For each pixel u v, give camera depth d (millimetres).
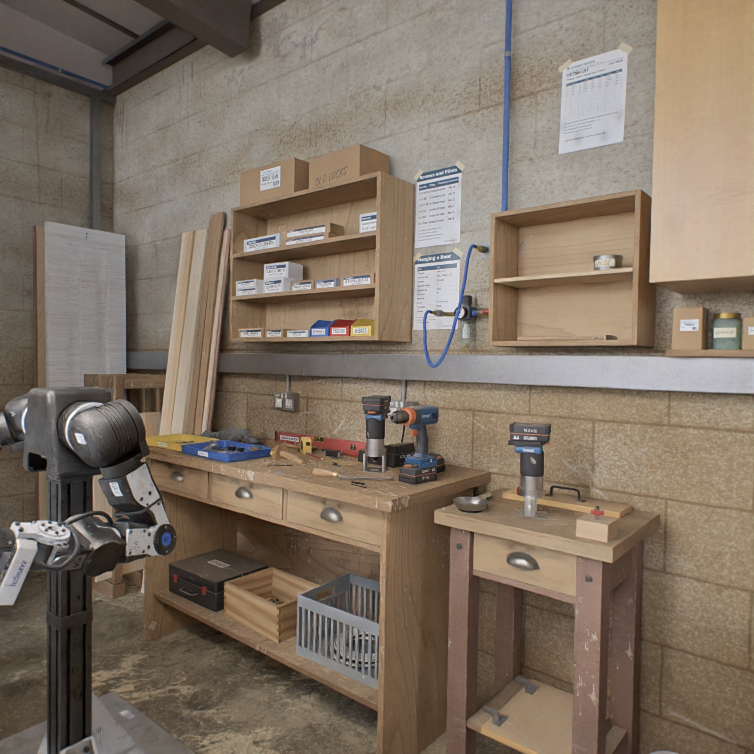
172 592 2698
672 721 1783
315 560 2682
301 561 2742
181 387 3199
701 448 1725
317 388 2745
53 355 3336
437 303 2309
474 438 2212
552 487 1921
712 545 1710
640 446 1834
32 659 2512
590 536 1524
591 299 1920
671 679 1783
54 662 1129
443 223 2287
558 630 2010
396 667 1833
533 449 1712
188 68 3394
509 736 1673
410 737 1903
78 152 3807
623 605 1771
